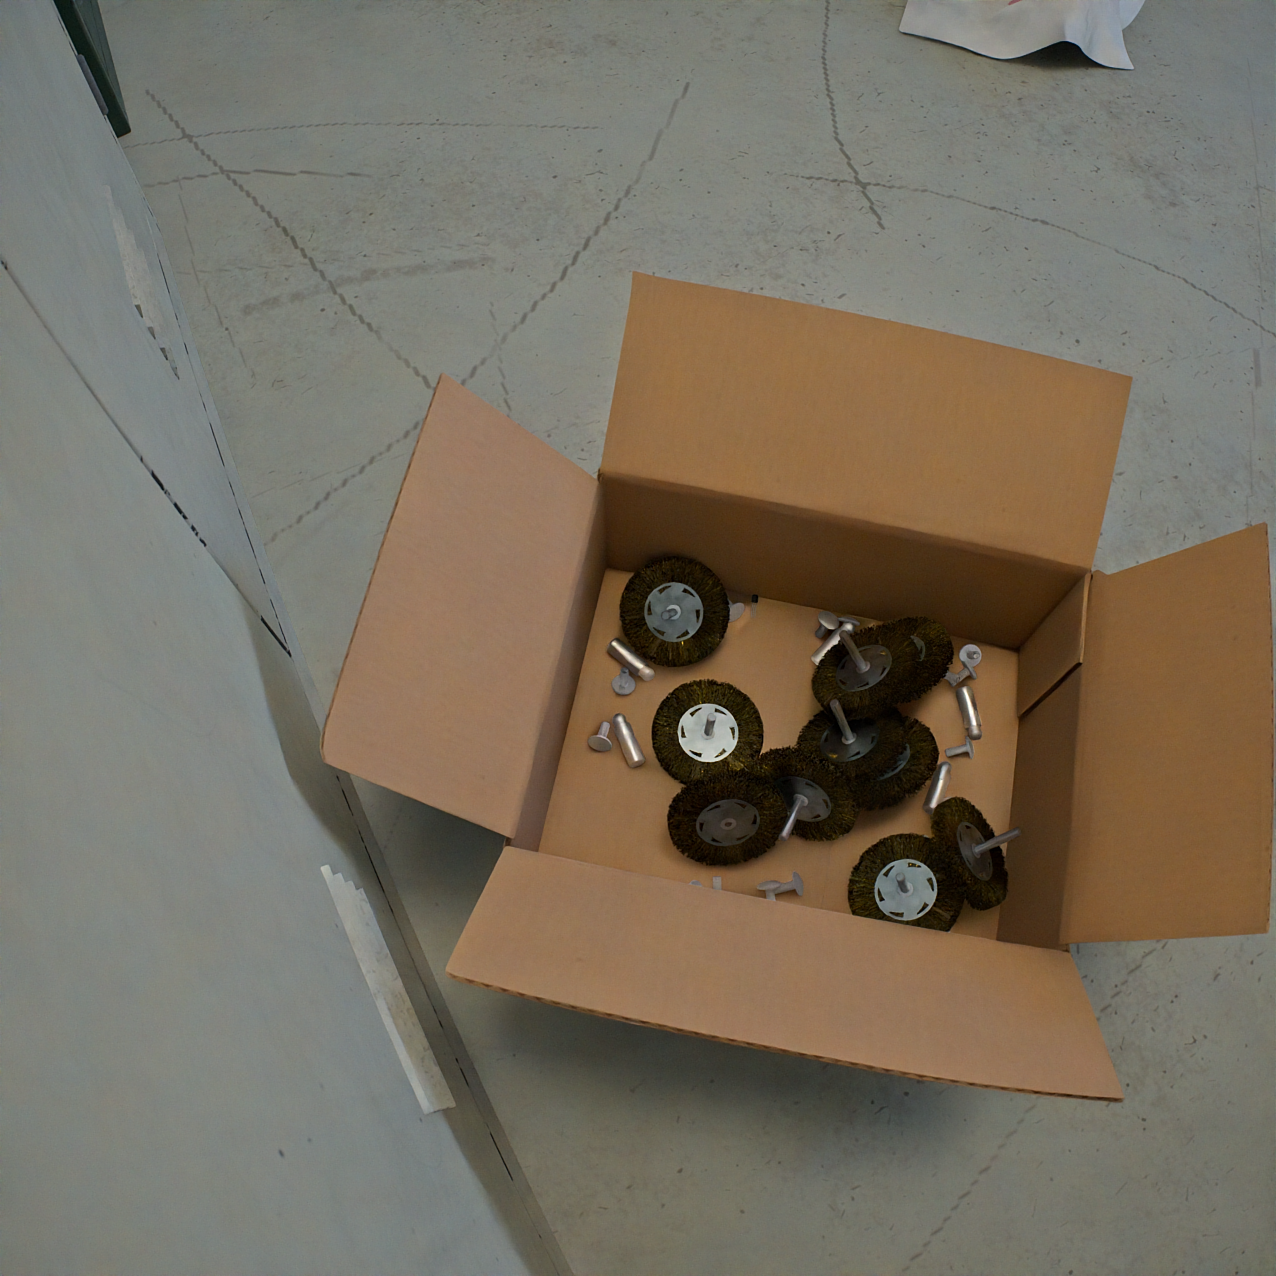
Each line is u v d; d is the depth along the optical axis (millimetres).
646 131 936
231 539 628
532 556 602
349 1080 345
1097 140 956
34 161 426
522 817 592
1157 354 859
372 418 817
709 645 722
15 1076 145
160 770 297
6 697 206
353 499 790
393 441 809
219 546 572
